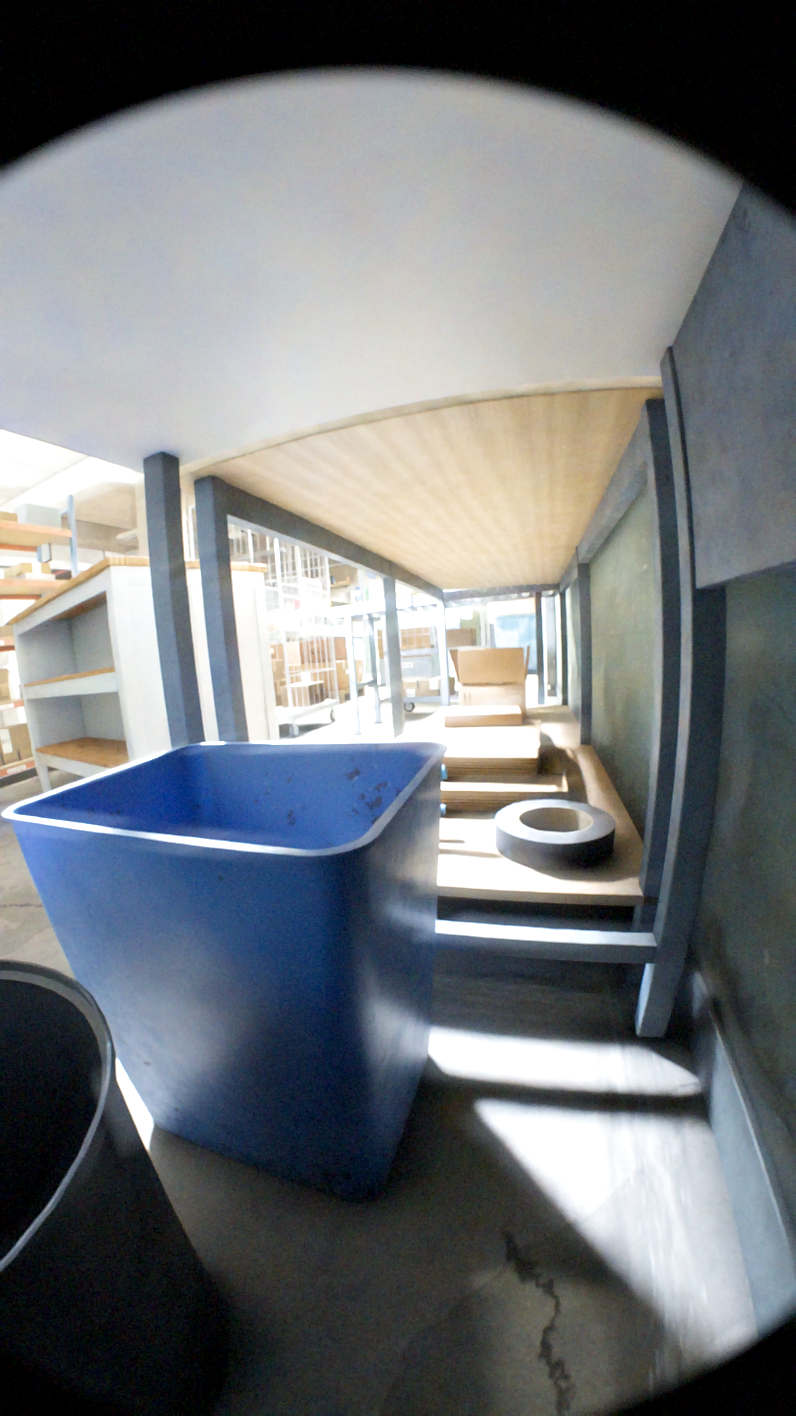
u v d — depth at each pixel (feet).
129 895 1.098
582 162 0.552
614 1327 0.793
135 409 1.475
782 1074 1.025
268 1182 1.385
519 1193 1.271
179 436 1.774
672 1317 0.774
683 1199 1.107
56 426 1.449
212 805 2.143
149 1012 1.258
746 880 1.491
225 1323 0.876
